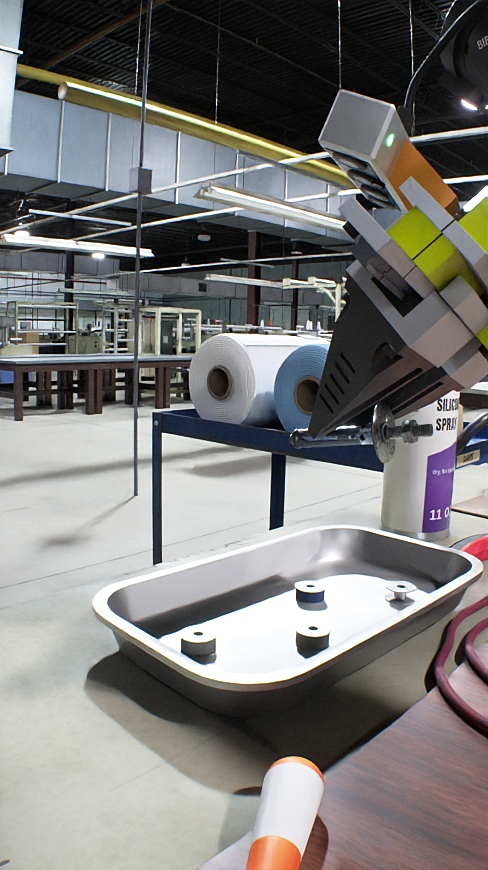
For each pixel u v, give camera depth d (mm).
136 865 182
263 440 1522
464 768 230
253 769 239
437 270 205
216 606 395
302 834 177
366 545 475
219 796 221
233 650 337
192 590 390
